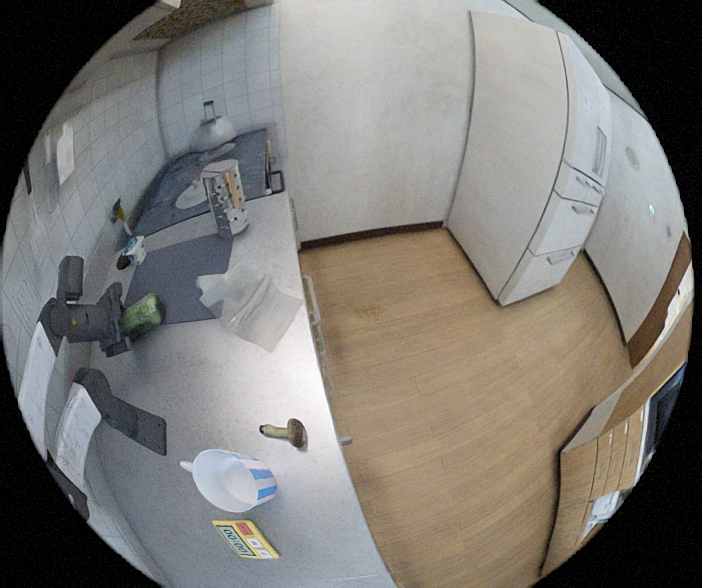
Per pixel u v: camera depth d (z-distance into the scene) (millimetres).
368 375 1202
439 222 1774
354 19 522
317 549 176
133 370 318
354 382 1182
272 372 341
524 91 558
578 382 1022
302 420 302
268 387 328
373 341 1307
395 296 1466
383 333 1333
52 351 72
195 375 330
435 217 1738
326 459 271
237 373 337
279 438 286
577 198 713
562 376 1082
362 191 1444
